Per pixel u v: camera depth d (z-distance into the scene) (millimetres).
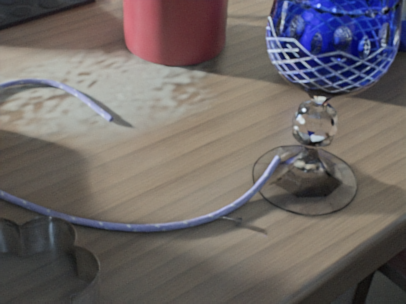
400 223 379
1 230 334
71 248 341
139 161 408
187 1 463
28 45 511
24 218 365
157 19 473
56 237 341
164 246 353
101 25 542
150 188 389
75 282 331
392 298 1228
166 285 333
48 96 457
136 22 485
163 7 466
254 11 575
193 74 490
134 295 327
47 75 478
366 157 422
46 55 501
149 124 438
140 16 479
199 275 339
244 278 339
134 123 438
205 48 494
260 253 353
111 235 358
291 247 357
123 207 375
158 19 472
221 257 349
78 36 526
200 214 374
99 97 459
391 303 1219
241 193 389
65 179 391
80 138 423
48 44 514
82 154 410
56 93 461
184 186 392
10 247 342
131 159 409
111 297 325
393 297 1230
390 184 402
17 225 327
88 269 325
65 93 462
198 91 472
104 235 357
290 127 444
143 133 430
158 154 414
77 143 419
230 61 507
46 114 440
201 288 332
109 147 417
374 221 376
